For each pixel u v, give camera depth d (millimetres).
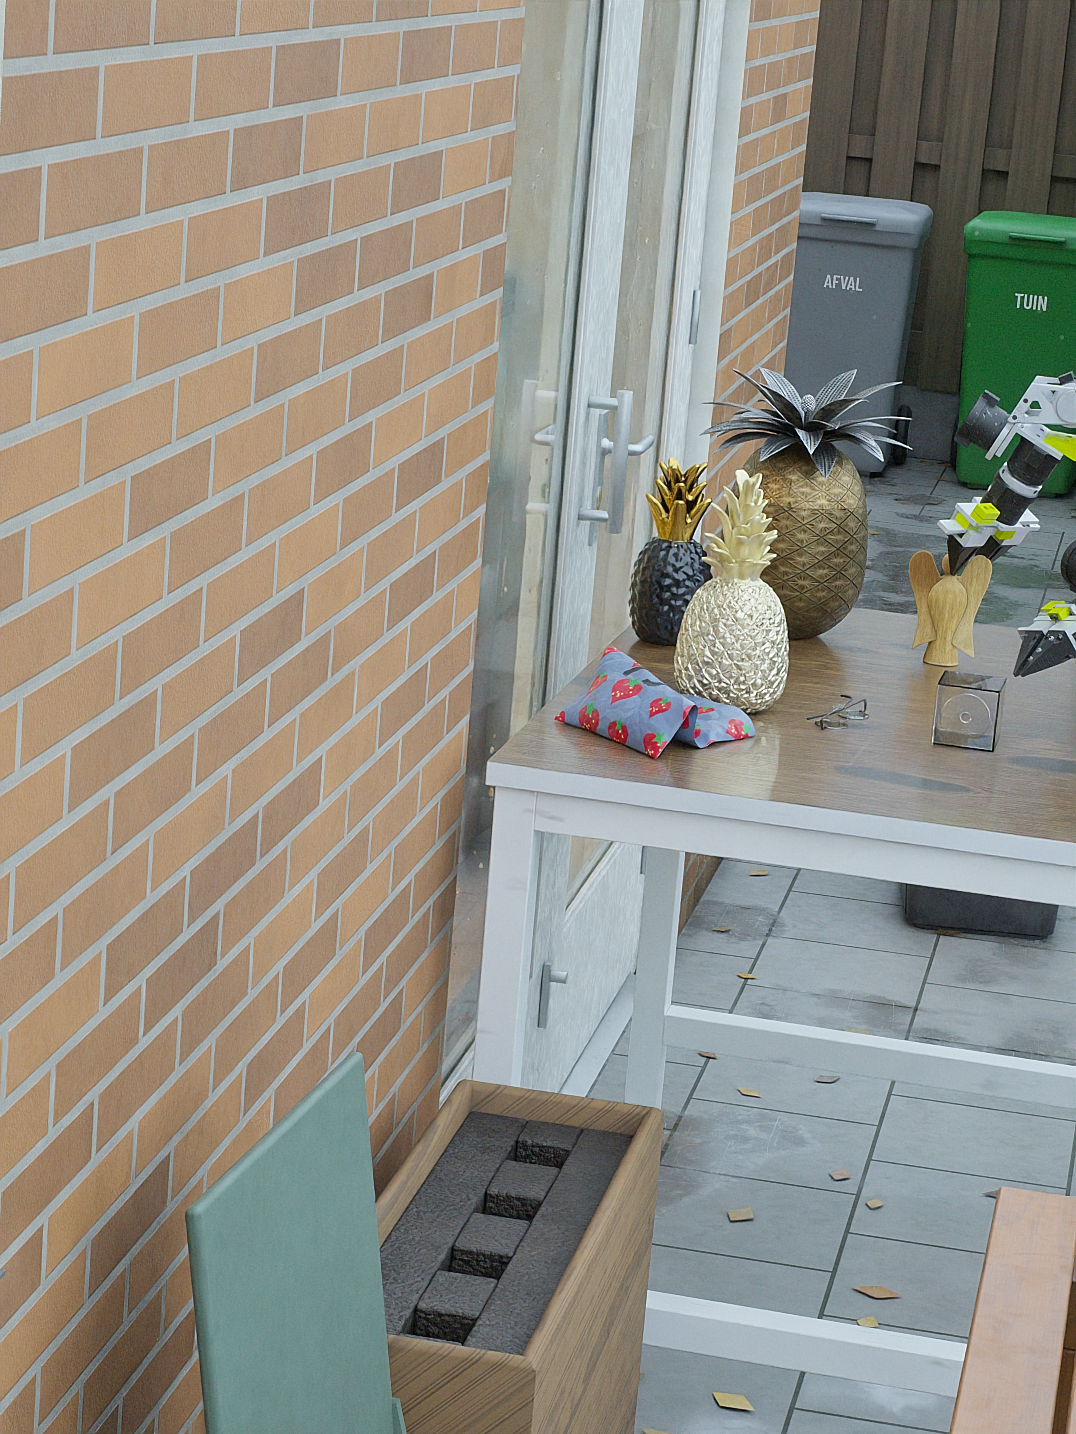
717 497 5842
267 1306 2718
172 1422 3031
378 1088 3716
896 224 10826
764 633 4113
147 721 2683
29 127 2245
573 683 4237
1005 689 4400
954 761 4006
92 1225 2709
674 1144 5081
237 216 2751
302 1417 2792
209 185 2663
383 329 3293
